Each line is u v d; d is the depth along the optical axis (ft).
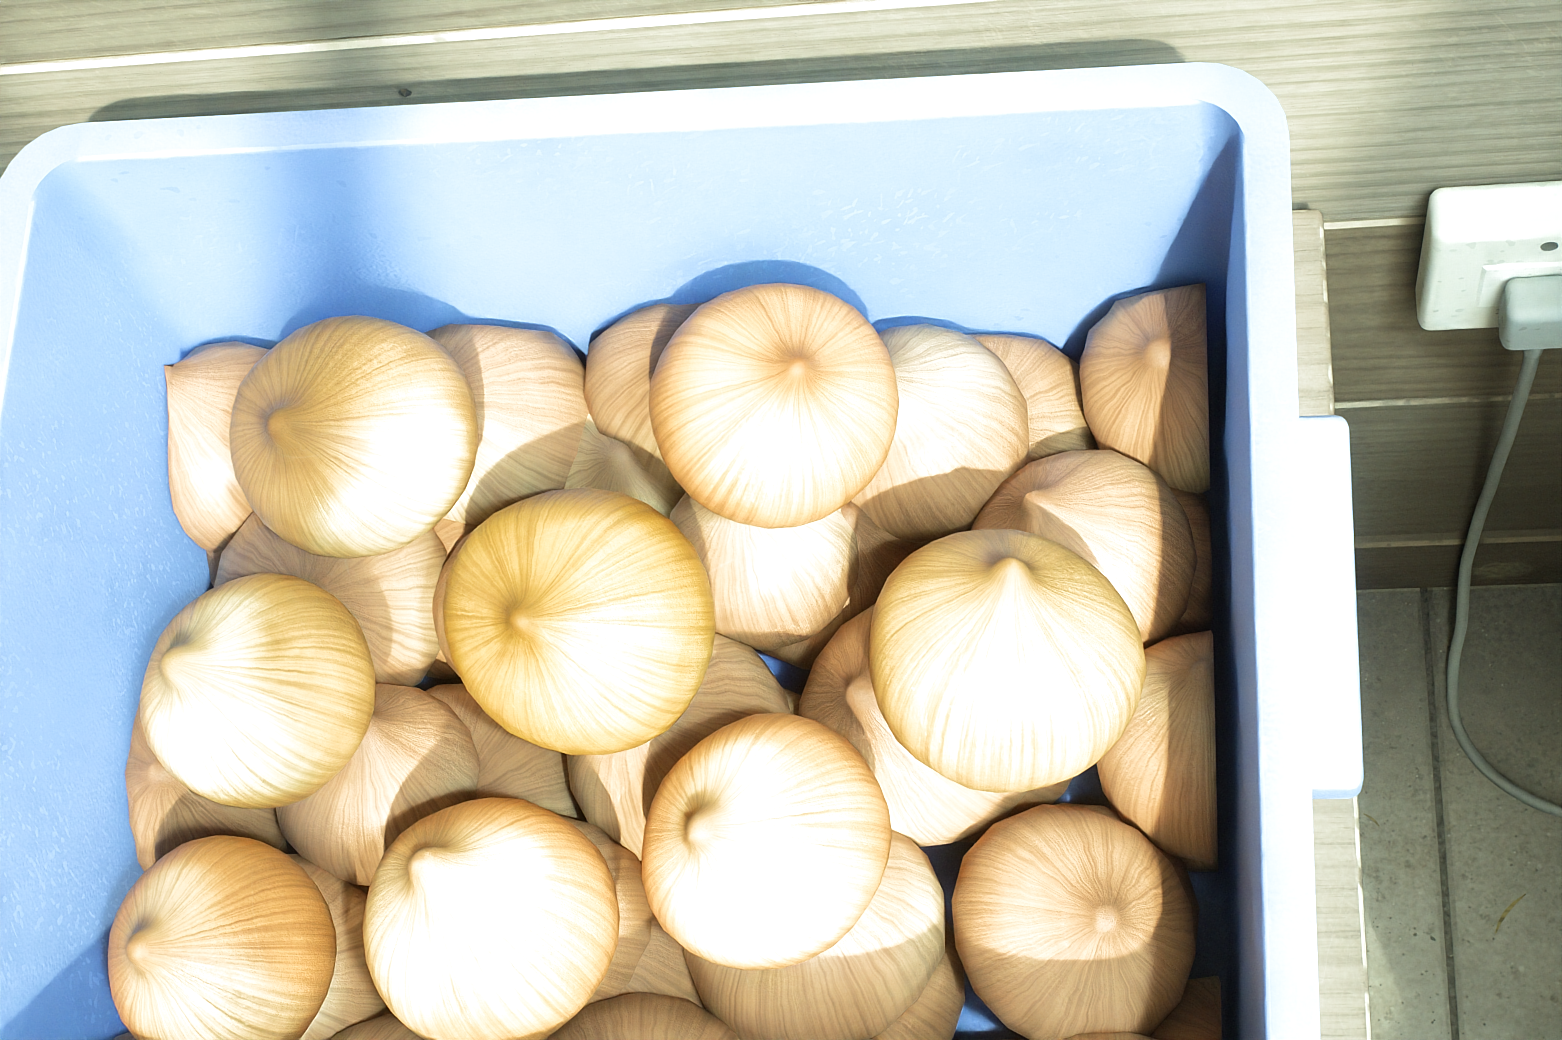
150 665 2.618
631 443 2.851
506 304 2.927
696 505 2.780
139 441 2.883
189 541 3.001
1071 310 2.872
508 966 2.399
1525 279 3.102
